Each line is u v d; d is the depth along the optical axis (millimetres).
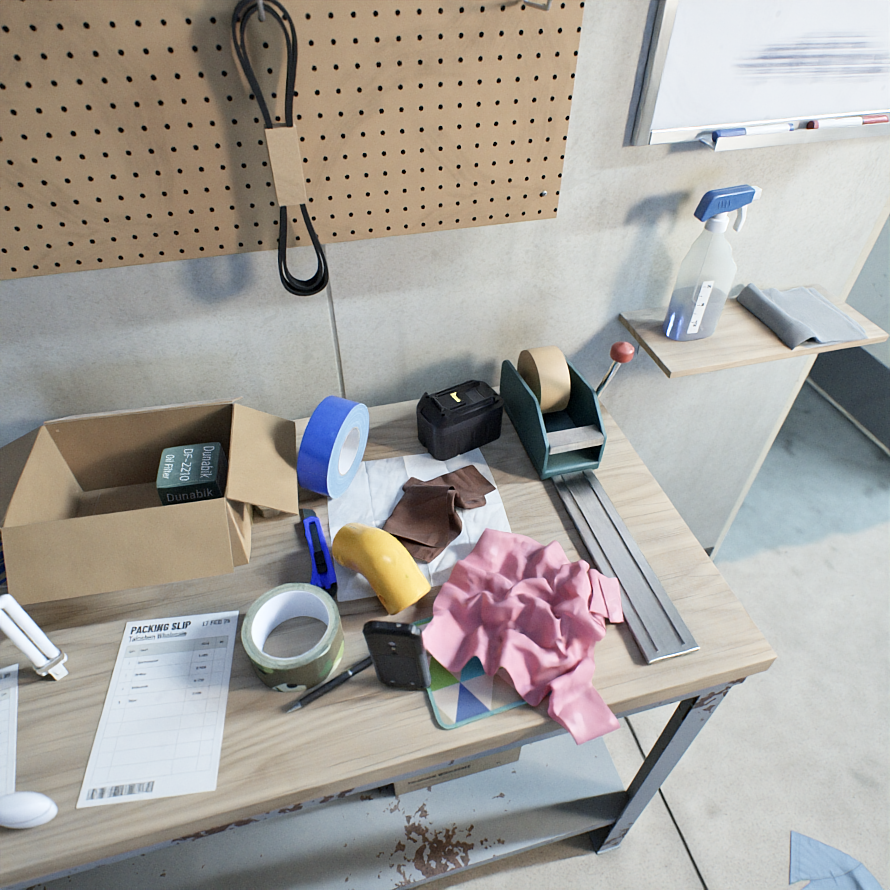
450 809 1258
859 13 895
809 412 2494
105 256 808
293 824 1237
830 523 2083
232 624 800
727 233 1113
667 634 782
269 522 922
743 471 1651
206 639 784
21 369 938
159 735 699
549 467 978
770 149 1021
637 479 991
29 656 701
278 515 932
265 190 805
